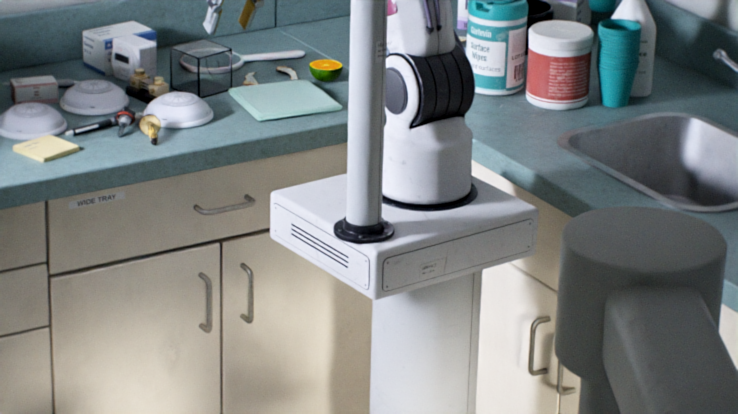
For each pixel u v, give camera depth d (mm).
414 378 3268
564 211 3343
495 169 3492
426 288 3206
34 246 3383
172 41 3955
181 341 3599
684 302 970
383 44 2972
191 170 3464
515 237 3188
